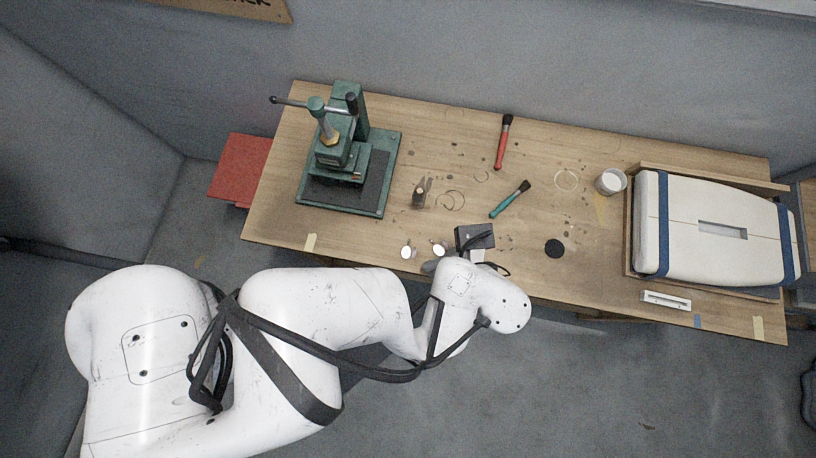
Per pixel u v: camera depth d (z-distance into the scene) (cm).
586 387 161.4
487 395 160.6
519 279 86.2
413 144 96.9
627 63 74.2
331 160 73.4
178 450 22.2
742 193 83.5
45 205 128.4
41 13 96.8
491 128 98.2
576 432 156.2
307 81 103.2
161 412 23.8
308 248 88.6
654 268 79.0
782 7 55.5
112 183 153.5
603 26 66.9
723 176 86.3
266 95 115.3
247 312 24.5
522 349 166.2
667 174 84.7
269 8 77.5
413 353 38.2
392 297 33.3
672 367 163.7
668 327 168.8
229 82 112.1
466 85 91.1
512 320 45.2
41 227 128.4
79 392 156.7
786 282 78.2
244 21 84.4
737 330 82.6
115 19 93.1
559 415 158.2
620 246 88.5
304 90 102.0
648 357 165.0
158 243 181.5
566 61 76.9
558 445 154.8
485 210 91.3
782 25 60.0
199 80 114.5
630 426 156.8
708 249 79.7
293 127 98.5
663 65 72.9
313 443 155.4
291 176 94.3
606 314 144.7
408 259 87.7
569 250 88.2
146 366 24.3
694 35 65.0
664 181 84.2
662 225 81.1
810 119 79.2
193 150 182.5
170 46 99.8
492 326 45.5
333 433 156.5
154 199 178.5
